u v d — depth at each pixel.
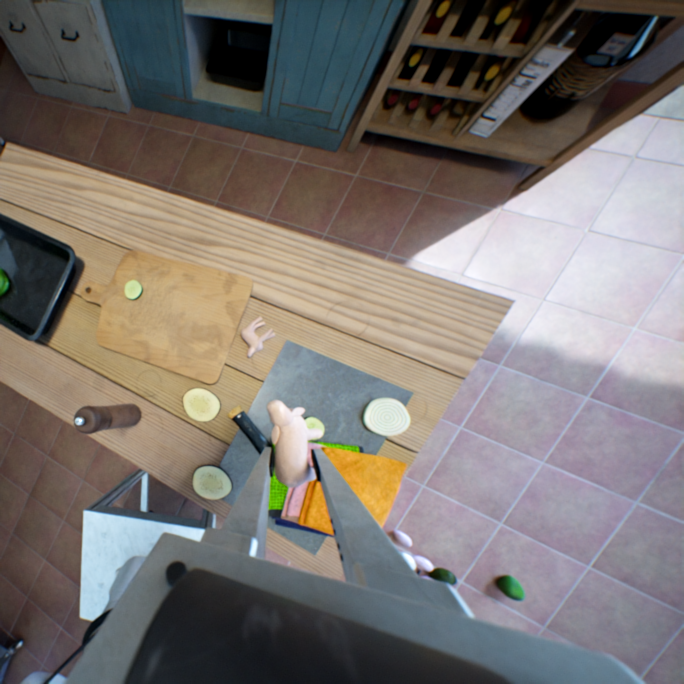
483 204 1.031
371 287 0.384
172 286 0.445
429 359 0.364
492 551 1.005
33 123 1.610
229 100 1.209
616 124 0.763
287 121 1.144
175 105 1.314
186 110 1.311
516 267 1.002
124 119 1.449
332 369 0.393
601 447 0.932
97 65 1.262
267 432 0.415
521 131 0.920
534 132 0.911
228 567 0.055
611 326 0.931
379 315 0.381
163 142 1.386
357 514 0.083
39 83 1.527
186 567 0.057
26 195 0.551
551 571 0.961
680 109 0.897
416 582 0.053
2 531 1.616
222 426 0.436
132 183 0.487
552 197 0.978
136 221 0.484
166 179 1.377
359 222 1.142
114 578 0.693
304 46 0.905
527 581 0.977
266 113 1.152
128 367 0.483
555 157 0.894
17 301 0.549
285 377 0.410
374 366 0.381
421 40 0.809
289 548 0.407
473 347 0.352
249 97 1.186
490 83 0.849
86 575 0.715
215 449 0.439
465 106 0.963
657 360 0.900
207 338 0.427
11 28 1.293
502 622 0.994
